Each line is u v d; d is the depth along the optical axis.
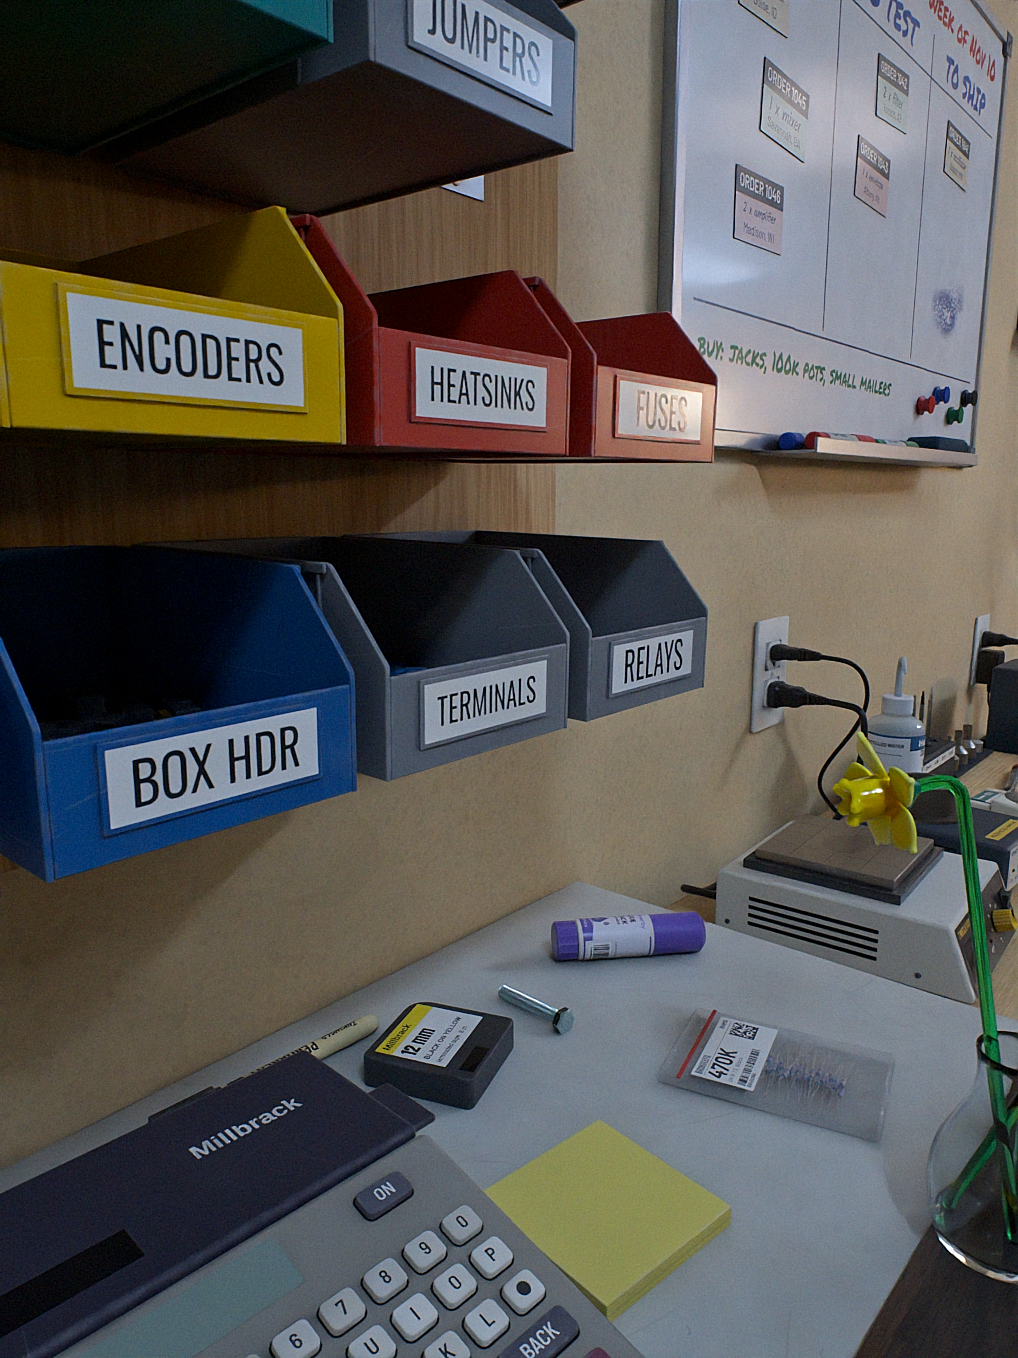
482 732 0.370
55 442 0.382
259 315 0.273
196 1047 0.510
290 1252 0.317
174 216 0.430
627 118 0.690
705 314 0.785
